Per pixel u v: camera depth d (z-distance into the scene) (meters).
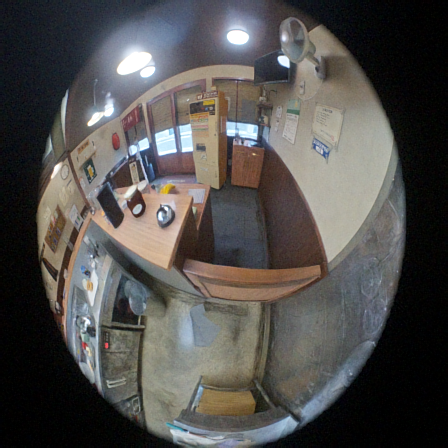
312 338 0.196
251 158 1.779
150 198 0.459
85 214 0.770
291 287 0.462
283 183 0.992
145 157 2.224
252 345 0.707
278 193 1.134
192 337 0.775
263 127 1.644
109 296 0.321
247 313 0.960
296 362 0.183
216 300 1.066
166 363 0.472
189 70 0.924
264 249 1.444
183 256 0.435
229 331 0.841
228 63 0.824
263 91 1.129
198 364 0.558
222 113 1.296
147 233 0.337
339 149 0.187
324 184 0.369
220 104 1.150
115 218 0.311
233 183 2.207
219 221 1.746
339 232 0.245
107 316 0.224
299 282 0.357
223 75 1.035
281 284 0.358
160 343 0.634
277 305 0.764
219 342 0.759
